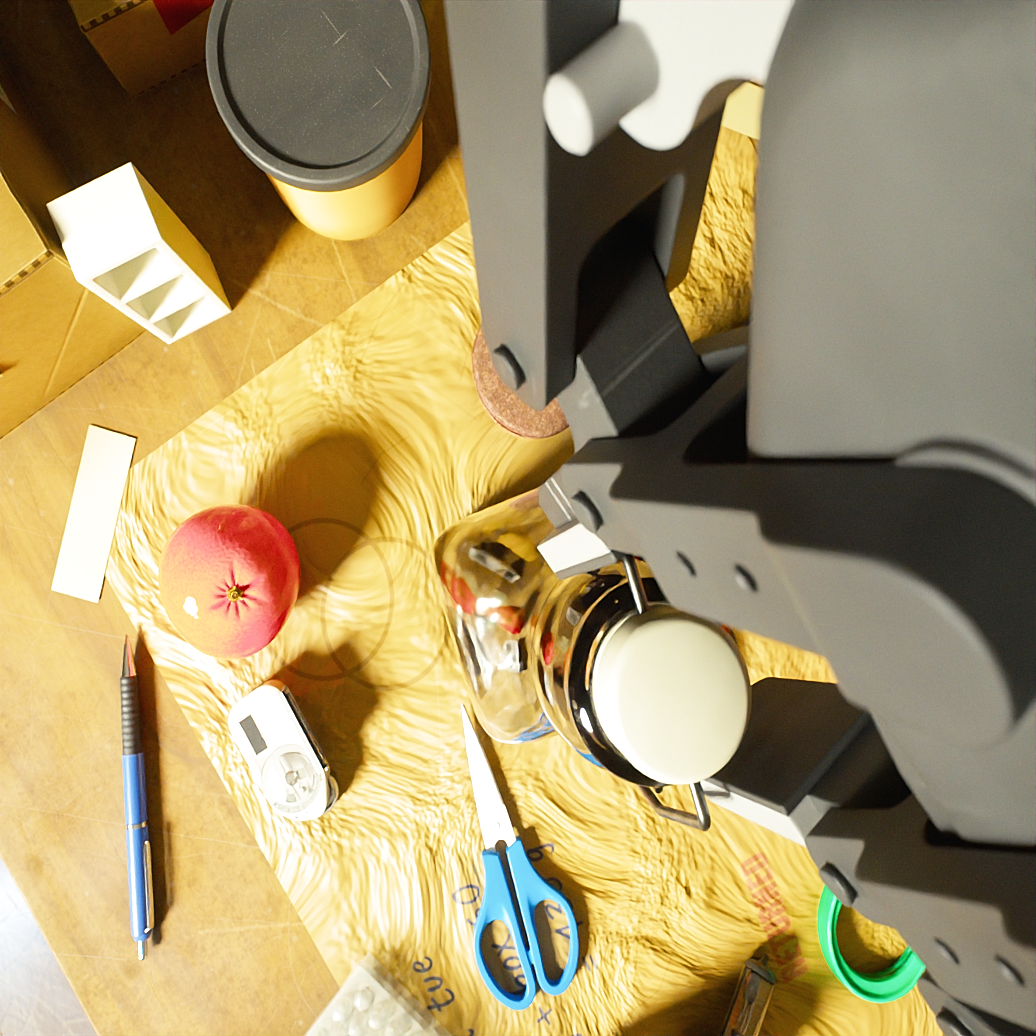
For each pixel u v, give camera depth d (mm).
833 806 104
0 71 377
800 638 60
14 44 398
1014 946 54
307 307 408
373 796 409
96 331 367
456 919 412
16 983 1219
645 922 419
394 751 410
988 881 62
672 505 66
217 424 404
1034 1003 63
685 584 74
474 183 74
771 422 58
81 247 304
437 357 412
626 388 93
